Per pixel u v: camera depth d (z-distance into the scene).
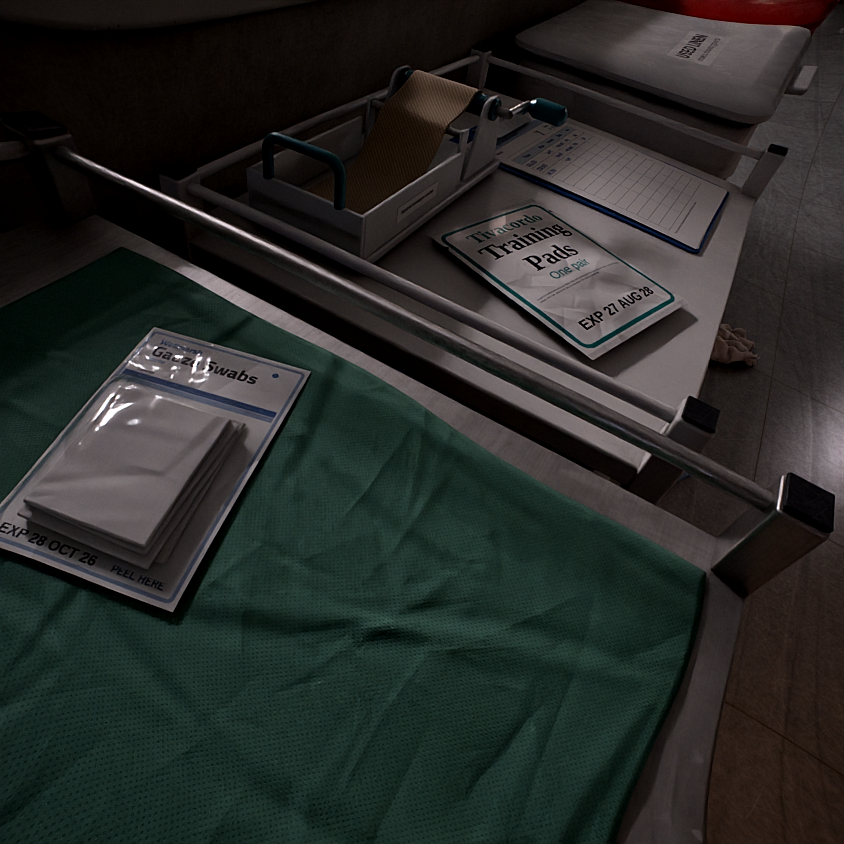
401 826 0.178
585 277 0.490
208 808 0.174
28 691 0.188
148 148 0.501
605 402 0.413
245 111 0.583
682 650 0.232
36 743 0.180
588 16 1.040
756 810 1.001
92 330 0.304
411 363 0.425
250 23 0.530
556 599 0.240
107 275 0.335
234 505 0.247
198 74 0.507
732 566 0.251
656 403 0.346
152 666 0.200
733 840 0.968
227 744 0.187
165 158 0.524
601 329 0.451
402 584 0.235
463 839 0.178
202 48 0.498
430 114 0.529
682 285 0.535
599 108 0.912
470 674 0.215
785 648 1.210
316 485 0.260
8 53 0.393
